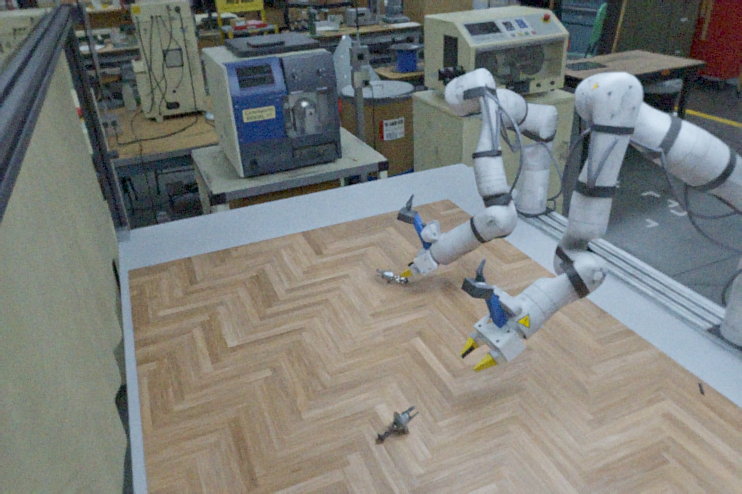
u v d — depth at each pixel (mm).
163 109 3456
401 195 2063
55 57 1002
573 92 6557
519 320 1065
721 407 1100
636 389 1152
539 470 993
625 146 1022
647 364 1215
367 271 1606
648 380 1173
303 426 1108
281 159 2460
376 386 1196
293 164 2492
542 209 1823
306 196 2097
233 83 2272
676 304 1366
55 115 1262
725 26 6061
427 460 1023
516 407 1125
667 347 1262
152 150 2999
